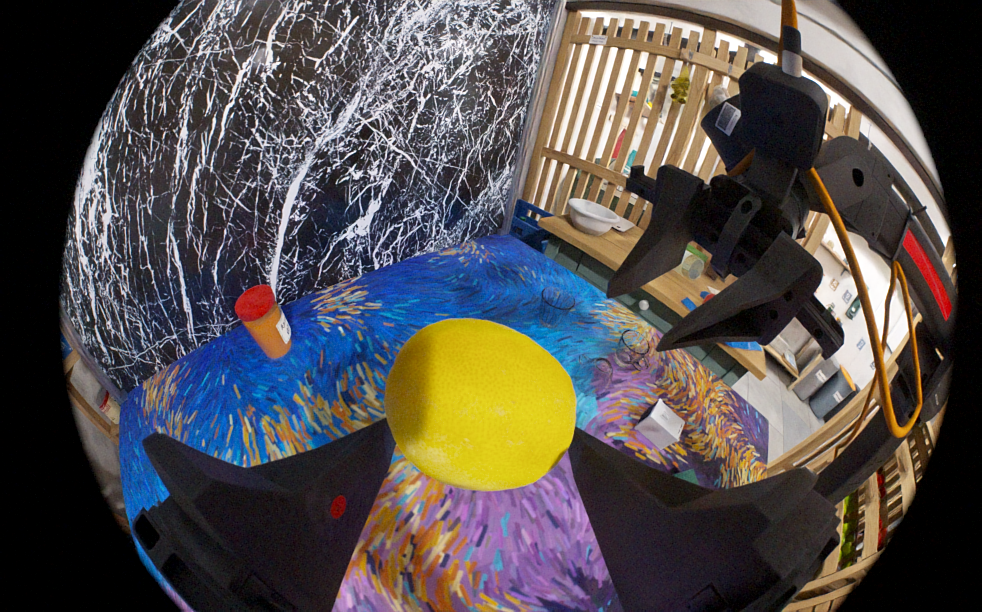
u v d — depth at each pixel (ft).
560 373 0.258
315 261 1.395
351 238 1.524
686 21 1.513
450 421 0.187
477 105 1.547
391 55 0.902
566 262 3.065
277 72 0.533
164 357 0.585
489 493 0.879
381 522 0.677
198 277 0.734
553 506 0.868
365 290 1.635
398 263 1.946
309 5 0.348
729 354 1.951
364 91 0.968
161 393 0.480
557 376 0.250
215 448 0.546
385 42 0.814
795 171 0.209
